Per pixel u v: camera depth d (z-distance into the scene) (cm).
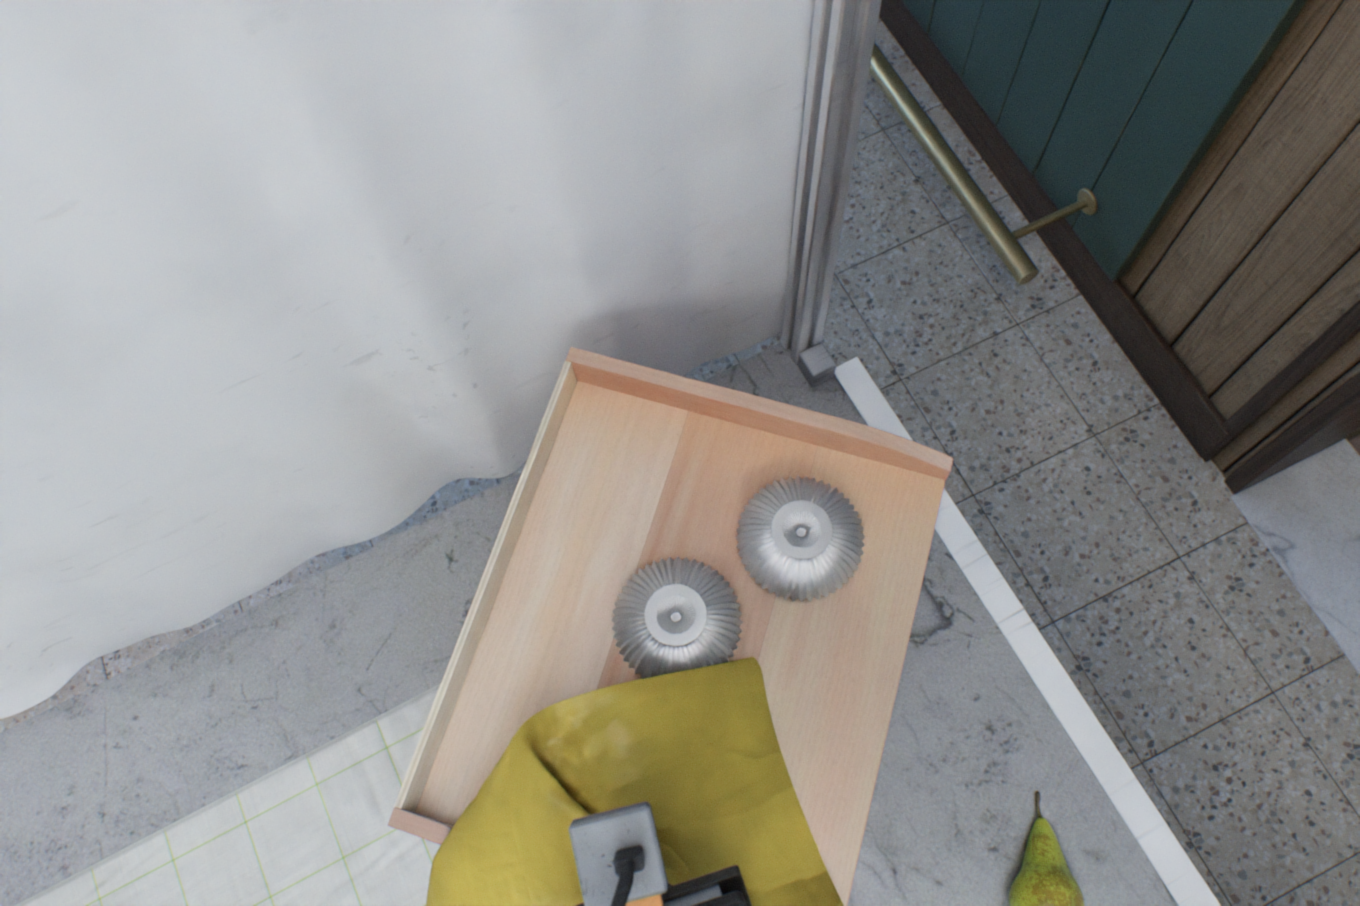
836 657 72.1
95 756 96.7
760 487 77.1
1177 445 187.2
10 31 44.6
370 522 99.9
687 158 76.7
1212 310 168.1
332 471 88.8
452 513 103.4
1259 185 147.4
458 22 55.9
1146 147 161.6
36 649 93.0
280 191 60.2
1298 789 165.0
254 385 73.9
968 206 181.9
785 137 79.8
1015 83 186.8
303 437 82.4
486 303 79.3
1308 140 136.2
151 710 98.0
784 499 72.9
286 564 100.7
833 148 75.6
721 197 82.9
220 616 186.3
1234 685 171.4
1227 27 136.8
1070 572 179.9
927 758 92.2
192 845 93.2
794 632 73.0
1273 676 171.5
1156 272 177.3
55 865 93.3
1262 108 141.1
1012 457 188.3
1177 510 182.8
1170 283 175.1
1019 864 88.6
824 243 88.9
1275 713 169.4
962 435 190.4
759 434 78.7
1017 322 198.2
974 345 197.1
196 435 76.2
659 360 100.6
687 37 66.0
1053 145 184.3
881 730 70.2
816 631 72.9
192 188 56.7
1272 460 169.4
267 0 48.5
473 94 60.8
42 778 96.2
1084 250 191.9
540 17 57.2
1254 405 166.5
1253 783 165.7
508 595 75.2
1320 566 177.5
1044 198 196.9
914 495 76.1
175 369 68.9
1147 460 186.5
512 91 61.3
